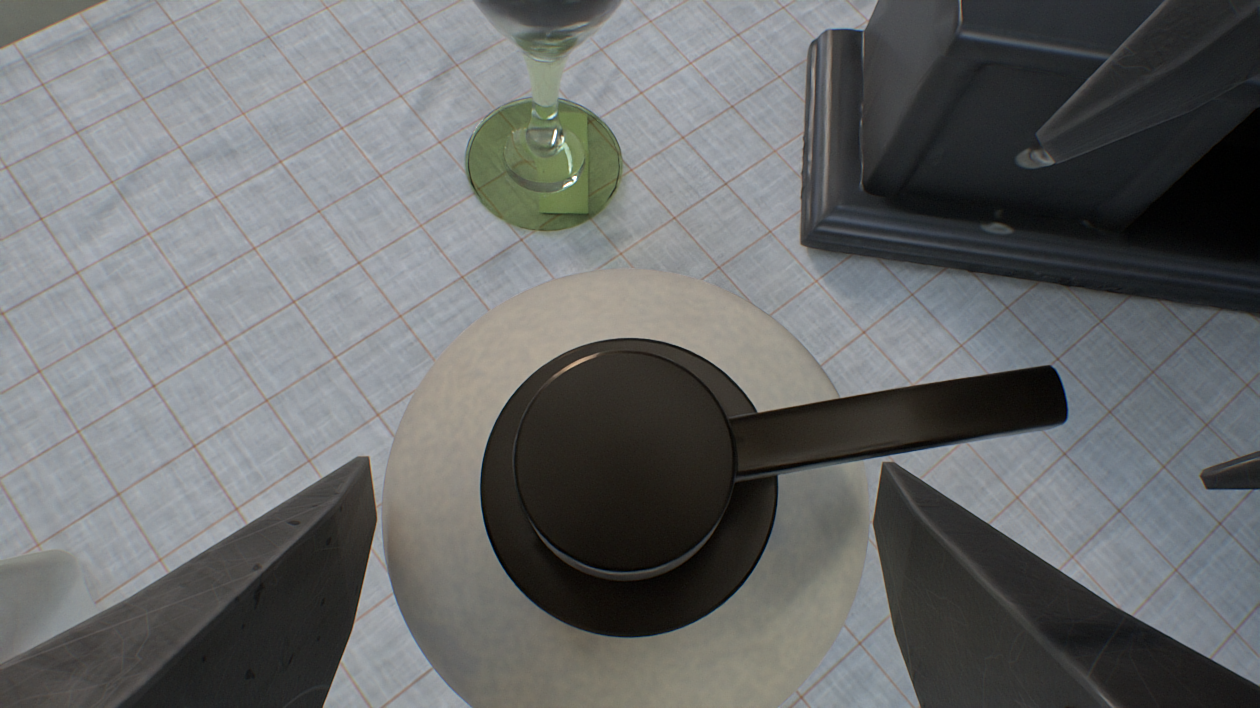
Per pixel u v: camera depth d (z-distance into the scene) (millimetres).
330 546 108
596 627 95
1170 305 407
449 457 123
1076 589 93
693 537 77
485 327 133
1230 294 399
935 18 324
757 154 415
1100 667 80
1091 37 304
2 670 77
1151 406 387
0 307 354
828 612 125
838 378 378
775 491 99
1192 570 362
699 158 411
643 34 434
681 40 435
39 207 371
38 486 330
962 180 377
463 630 121
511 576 96
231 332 359
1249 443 385
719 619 115
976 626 97
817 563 123
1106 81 100
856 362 381
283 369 356
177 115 393
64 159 380
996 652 93
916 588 111
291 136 394
